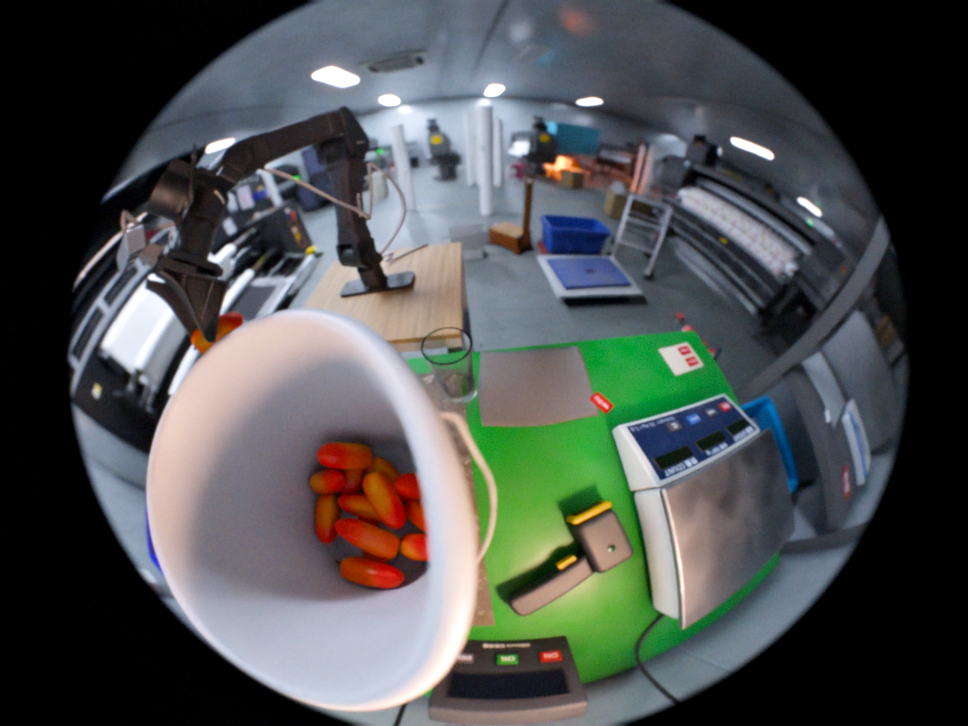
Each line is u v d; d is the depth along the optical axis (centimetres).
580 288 161.6
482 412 38.2
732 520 15.2
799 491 27.5
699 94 96.9
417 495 24.4
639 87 171.7
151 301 62.8
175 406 8.9
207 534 6.8
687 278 206.0
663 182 213.0
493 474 32.0
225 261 131.3
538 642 14.0
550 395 39.8
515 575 22.3
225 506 11.1
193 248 11.3
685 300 180.2
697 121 220.7
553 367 43.3
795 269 82.7
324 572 15.6
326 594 11.7
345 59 79.0
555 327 157.2
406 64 141.4
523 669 8.9
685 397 37.9
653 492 22.6
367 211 356.4
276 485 19.7
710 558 12.9
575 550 24.1
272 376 17.3
